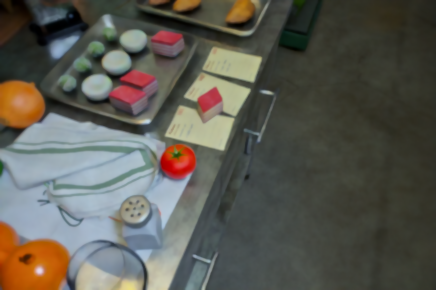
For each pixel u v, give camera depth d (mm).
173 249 512
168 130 634
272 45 769
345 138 1688
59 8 744
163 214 542
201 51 755
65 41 764
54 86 686
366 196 1516
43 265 430
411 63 1989
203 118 630
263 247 1382
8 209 543
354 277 1324
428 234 1425
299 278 1318
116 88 688
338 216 1461
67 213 540
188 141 621
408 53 2036
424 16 2230
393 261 1361
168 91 655
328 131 1710
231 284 1302
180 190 565
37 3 713
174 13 825
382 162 1615
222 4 847
